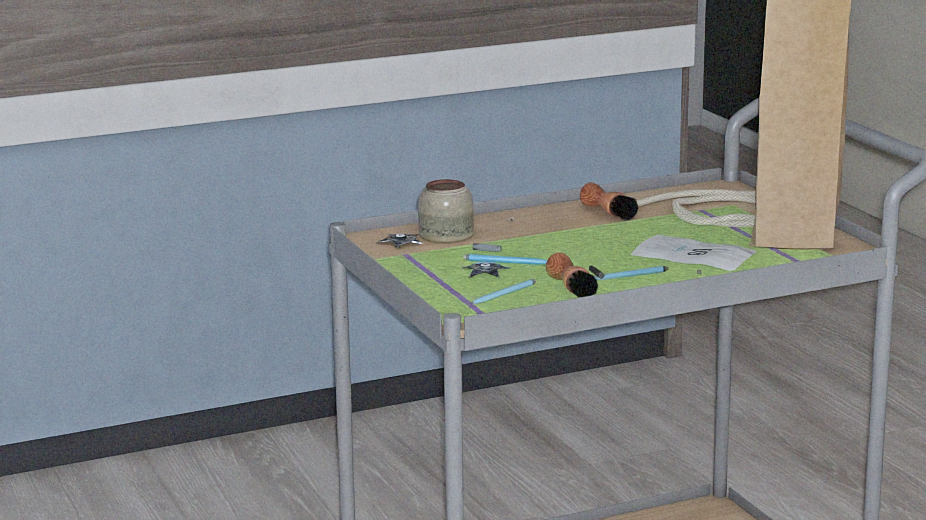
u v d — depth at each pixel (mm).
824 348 4681
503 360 4460
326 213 4141
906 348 4675
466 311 2656
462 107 4200
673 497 3433
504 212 3104
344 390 3068
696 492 3451
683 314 4916
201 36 3878
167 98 3891
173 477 4022
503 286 2752
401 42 4062
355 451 4136
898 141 2931
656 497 3417
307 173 4095
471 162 4250
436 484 3976
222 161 4008
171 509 3878
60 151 3859
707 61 6629
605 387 4461
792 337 4753
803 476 3994
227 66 3919
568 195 3158
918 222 5485
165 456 4122
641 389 4447
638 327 4565
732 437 4185
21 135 3790
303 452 4134
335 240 2970
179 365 4105
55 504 3906
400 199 4205
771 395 4405
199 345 4110
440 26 4088
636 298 2695
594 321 2678
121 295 4004
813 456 4087
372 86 4069
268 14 3922
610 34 4269
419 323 2680
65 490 3968
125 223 3960
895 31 5458
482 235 2991
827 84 2814
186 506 3890
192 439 4192
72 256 3935
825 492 3920
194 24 3864
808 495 3908
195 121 3930
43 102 3789
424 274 2805
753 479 3982
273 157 4052
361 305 4242
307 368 4234
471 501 3898
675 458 4085
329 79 4024
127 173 3930
